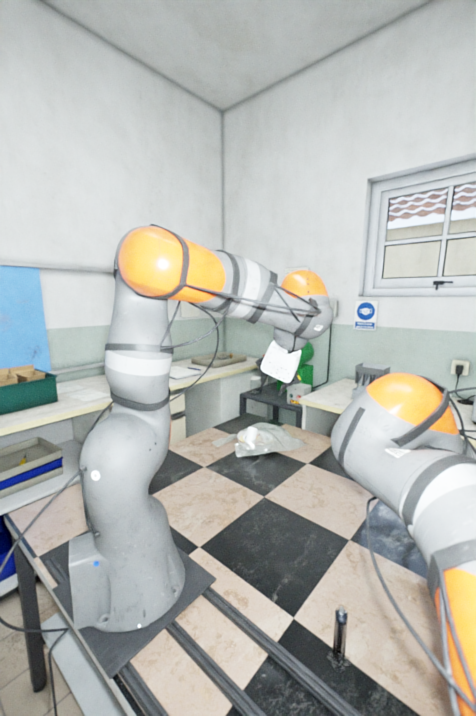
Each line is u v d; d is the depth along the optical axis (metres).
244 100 2.659
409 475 0.462
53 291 2.018
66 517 1.099
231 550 0.955
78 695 1.031
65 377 2.137
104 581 0.716
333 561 0.918
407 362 2.128
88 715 0.984
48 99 1.877
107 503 0.652
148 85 2.304
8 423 1.440
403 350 2.133
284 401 2.279
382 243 2.253
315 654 0.685
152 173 2.410
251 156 2.694
